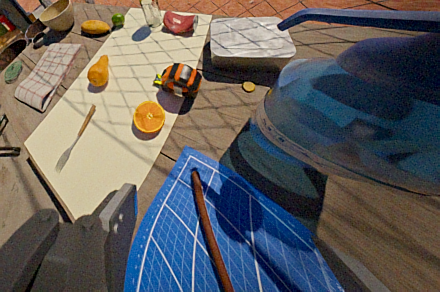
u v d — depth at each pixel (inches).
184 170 9.33
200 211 7.07
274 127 6.35
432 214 6.02
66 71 23.05
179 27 19.91
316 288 5.62
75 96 19.19
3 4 84.05
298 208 6.50
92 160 12.62
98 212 2.24
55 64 25.02
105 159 12.32
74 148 14.11
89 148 13.63
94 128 15.09
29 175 36.48
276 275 5.85
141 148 11.98
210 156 9.34
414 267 5.60
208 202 7.45
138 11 27.11
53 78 22.67
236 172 7.94
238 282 5.96
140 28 23.75
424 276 5.52
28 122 18.75
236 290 5.90
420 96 3.31
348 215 6.21
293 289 5.68
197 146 10.32
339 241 5.98
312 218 6.31
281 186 6.96
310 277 5.72
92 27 26.47
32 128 17.82
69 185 11.35
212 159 9.05
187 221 7.24
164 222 7.54
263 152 8.02
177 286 6.29
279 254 6.02
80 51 25.69
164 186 9.03
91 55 23.92
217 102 12.13
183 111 12.98
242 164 8.08
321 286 5.62
